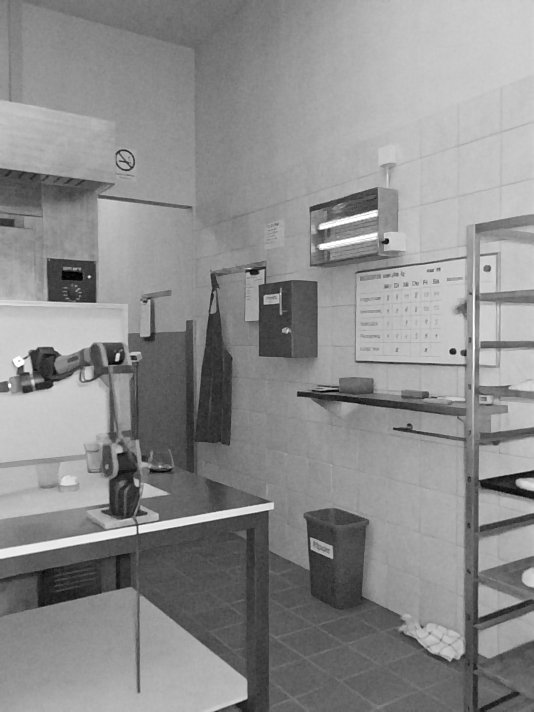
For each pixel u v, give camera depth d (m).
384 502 2.995
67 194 2.929
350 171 3.161
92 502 1.804
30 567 1.445
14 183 2.803
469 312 1.770
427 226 2.749
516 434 1.866
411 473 2.849
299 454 3.553
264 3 3.777
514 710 2.165
